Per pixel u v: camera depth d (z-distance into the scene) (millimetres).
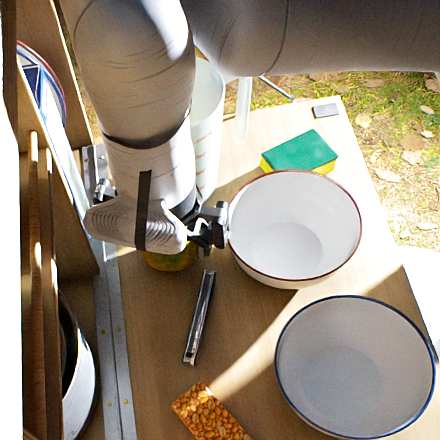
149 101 323
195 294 637
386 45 356
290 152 680
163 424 576
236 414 571
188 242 607
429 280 1056
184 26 297
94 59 296
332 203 630
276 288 628
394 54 364
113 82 302
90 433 580
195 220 530
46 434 339
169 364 604
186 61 307
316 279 570
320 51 346
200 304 612
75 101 686
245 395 579
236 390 582
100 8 287
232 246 628
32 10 574
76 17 301
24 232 431
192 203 505
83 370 526
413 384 538
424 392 513
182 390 589
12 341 219
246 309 621
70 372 541
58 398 369
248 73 351
